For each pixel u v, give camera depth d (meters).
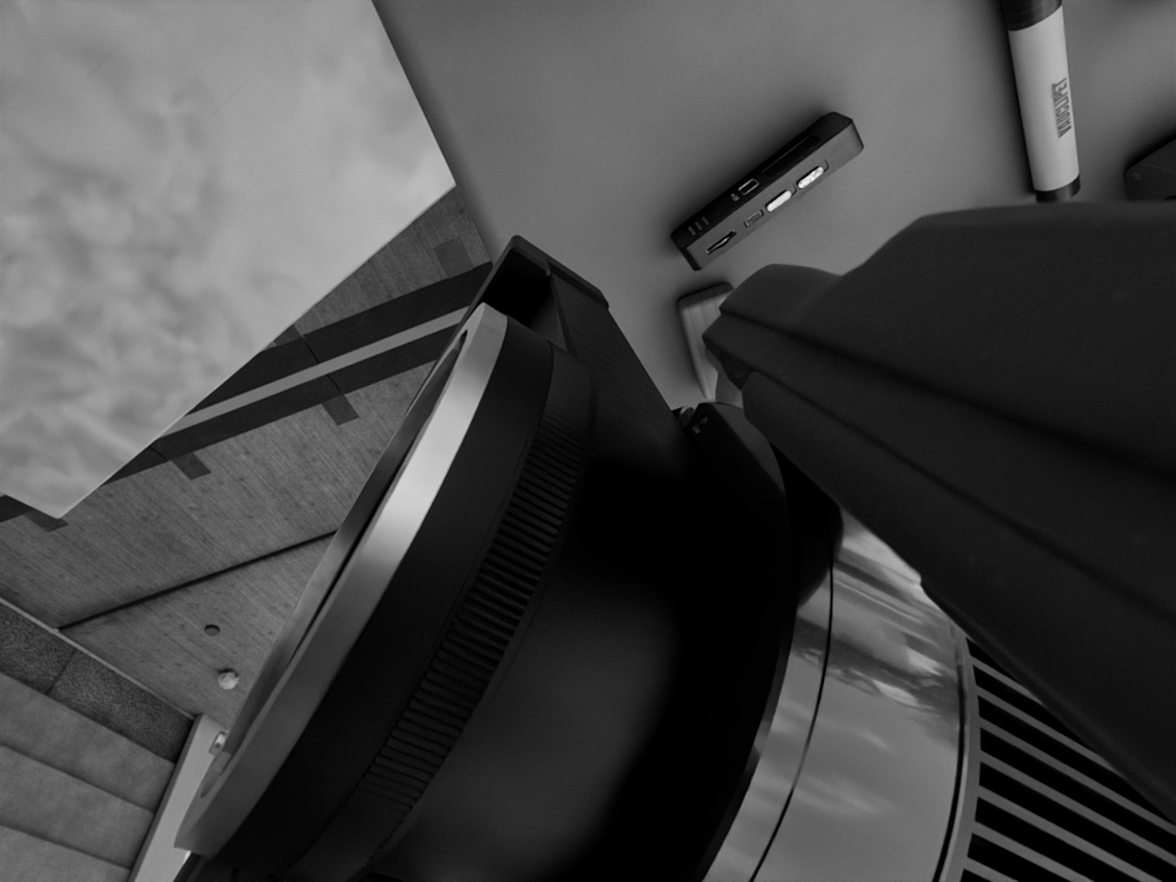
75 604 1.415
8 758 1.290
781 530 0.061
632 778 0.056
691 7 0.248
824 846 0.052
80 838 1.375
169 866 1.494
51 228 0.339
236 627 1.529
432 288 1.072
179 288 0.366
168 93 0.309
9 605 1.396
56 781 1.356
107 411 0.408
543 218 0.291
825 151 0.265
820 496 0.067
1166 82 0.290
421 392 0.096
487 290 0.153
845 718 0.054
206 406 1.144
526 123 0.266
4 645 1.365
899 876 0.054
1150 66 0.285
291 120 0.322
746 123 0.277
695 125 0.275
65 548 1.315
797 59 0.264
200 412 1.149
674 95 0.266
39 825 1.314
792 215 0.305
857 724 0.054
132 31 0.294
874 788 0.054
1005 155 0.300
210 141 0.323
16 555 1.310
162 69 0.303
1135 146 0.306
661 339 0.337
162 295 0.367
